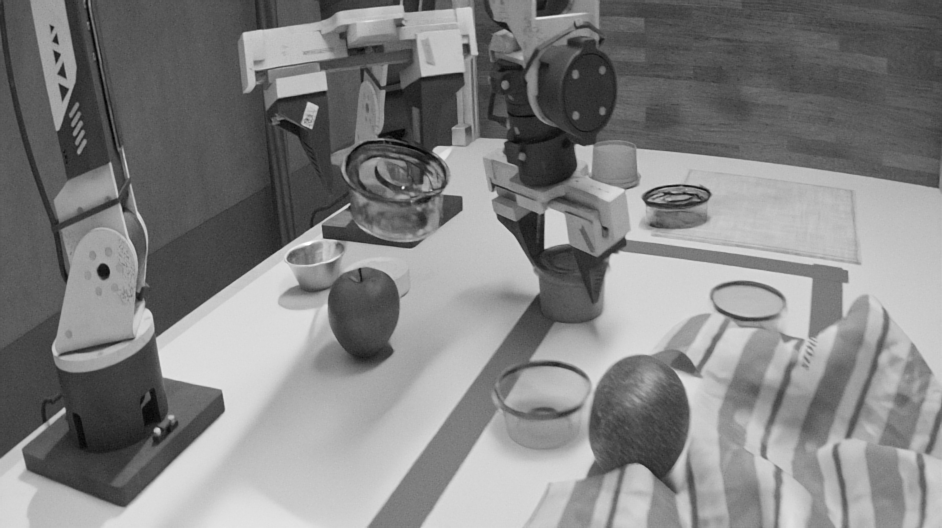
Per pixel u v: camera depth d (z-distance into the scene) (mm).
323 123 559
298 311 860
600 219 709
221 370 757
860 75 1140
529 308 830
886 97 1133
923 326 751
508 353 752
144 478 596
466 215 1085
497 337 780
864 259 902
